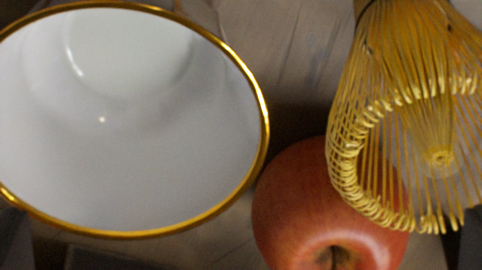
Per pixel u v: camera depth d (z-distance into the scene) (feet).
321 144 1.200
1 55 0.980
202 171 1.104
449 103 0.883
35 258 1.422
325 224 1.134
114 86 1.175
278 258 1.172
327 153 0.863
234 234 1.392
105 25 1.118
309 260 1.174
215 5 1.141
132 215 1.114
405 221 0.875
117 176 1.138
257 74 1.207
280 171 1.189
